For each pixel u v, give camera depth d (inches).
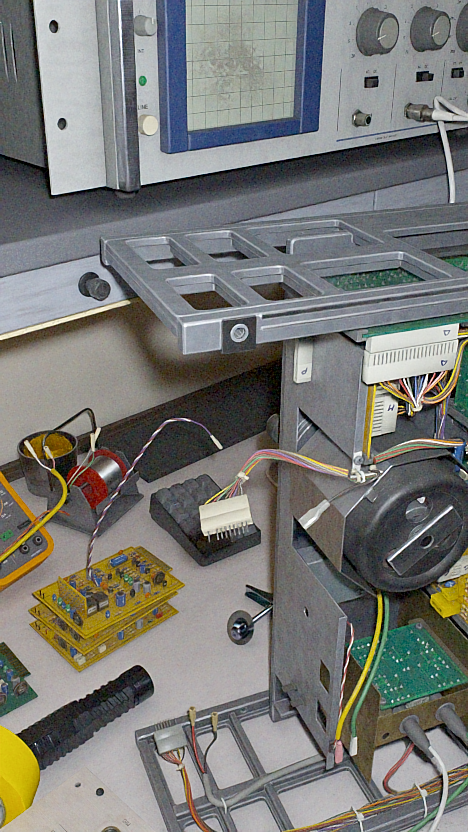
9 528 35.31
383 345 17.31
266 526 39.71
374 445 20.80
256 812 26.15
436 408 24.00
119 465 40.48
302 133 26.21
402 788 26.99
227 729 29.01
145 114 21.89
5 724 29.09
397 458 20.23
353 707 24.77
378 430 20.22
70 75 20.66
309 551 24.45
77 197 23.71
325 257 18.84
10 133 25.51
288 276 18.14
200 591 35.48
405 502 20.15
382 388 19.69
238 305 16.90
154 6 21.03
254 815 26.06
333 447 21.65
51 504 39.32
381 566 20.83
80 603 31.38
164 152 22.63
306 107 25.34
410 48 28.27
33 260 20.16
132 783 27.04
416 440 19.83
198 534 37.27
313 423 23.34
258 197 24.55
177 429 47.24
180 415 48.74
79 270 21.41
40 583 35.82
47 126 20.73
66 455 40.83
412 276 20.38
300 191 25.69
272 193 24.90
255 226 21.20
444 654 25.63
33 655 32.04
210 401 50.38
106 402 46.12
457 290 17.14
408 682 24.59
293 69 24.90
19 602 34.72
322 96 26.23
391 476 20.31
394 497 19.86
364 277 20.28
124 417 47.44
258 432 47.61
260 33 23.56
